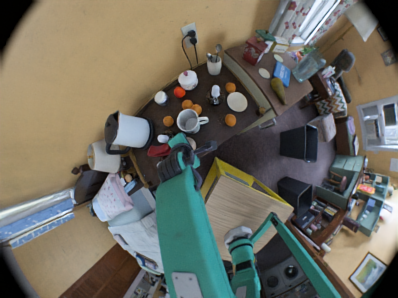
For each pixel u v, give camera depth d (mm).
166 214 102
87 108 209
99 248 747
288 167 1016
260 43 183
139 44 167
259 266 1160
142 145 424
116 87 262
